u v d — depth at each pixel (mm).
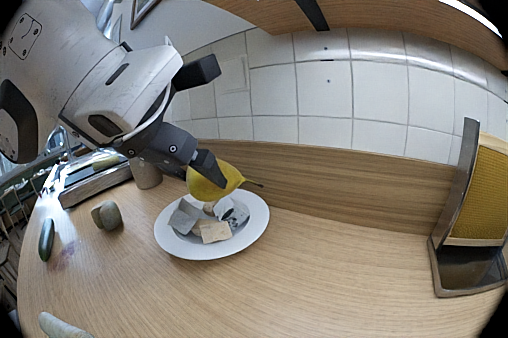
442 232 151
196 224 315
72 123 78
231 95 375
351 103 251
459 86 114
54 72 51
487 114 80
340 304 162
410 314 102
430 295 108
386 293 152
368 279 185
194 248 248
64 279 154
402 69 178
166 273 232
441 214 169
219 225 278
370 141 254
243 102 365
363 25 176
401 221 244
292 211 379
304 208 359
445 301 80
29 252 154
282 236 308
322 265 232
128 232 324
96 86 80
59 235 265
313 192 335
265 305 182
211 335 141
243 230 288
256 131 374
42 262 157
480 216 93
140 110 81
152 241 303
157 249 283
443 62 120
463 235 121
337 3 133
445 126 159
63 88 62
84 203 444
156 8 403
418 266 166
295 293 194
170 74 93
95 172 502
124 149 135
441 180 179
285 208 386
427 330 62
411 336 72
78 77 67
